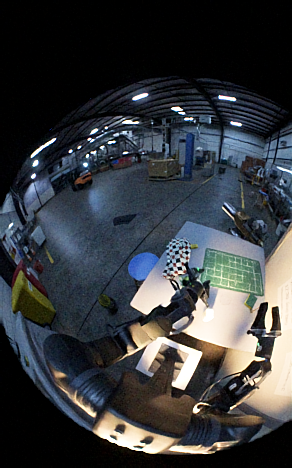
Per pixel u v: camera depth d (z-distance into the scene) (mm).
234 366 631
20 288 350
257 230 1575
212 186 3955
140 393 93
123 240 1941
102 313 1192
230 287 669
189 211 2546
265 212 3019
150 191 3388
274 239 2172
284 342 331
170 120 6152
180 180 4272
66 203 4181
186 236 923
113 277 1502
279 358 296
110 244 1884
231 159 12098
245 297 634
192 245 846
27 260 1584
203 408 154
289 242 576
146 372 553
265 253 1876
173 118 5708
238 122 5378
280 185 4266
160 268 740
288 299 452
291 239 554
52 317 933
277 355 323
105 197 3417
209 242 893
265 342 210
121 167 9759
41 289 988
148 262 1099
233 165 12722
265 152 7805
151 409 62
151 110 4139
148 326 262
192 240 898
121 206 2777
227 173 6901
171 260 730
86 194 4293
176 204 2751
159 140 13016
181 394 710
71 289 1319
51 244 1973
